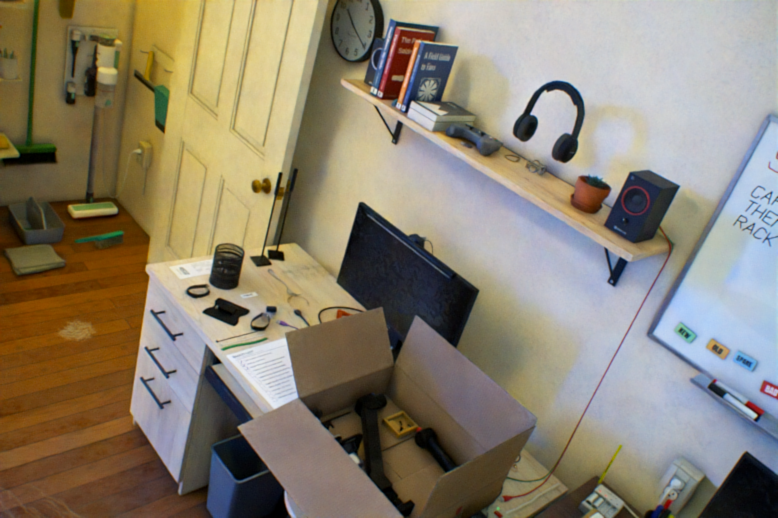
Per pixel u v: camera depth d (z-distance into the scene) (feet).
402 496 5.829
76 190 13.208
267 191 8.708
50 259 11.318
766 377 5.319
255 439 5.538
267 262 8.476
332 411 6.443
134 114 12.672
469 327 7.484
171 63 11.332
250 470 8.384
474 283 7.351
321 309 7.956
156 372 8.035
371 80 7.341
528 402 7.045
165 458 8.165
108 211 12.934
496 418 5.947
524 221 6.787
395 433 6.416
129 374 9.654
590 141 6.174
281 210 9.748
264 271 8.330
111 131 13.045
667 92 5.629
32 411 8.614
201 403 7.531
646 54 5.713
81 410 8.857
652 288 5.936
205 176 9.986
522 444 5.650
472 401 6.116
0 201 12.351
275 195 8.056
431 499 4.971
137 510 7.824
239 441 7.983
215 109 9.558
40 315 10.191
